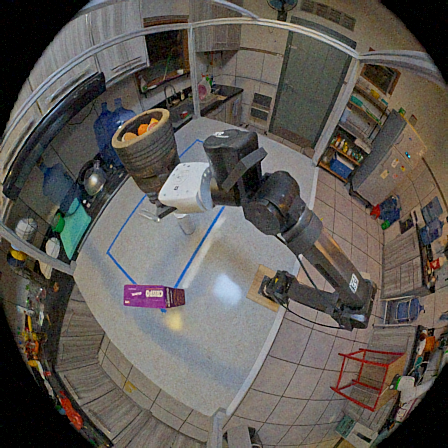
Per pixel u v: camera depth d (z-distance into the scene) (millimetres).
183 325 485
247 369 420
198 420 667
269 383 935
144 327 456
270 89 1882
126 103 909
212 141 175
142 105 1100
